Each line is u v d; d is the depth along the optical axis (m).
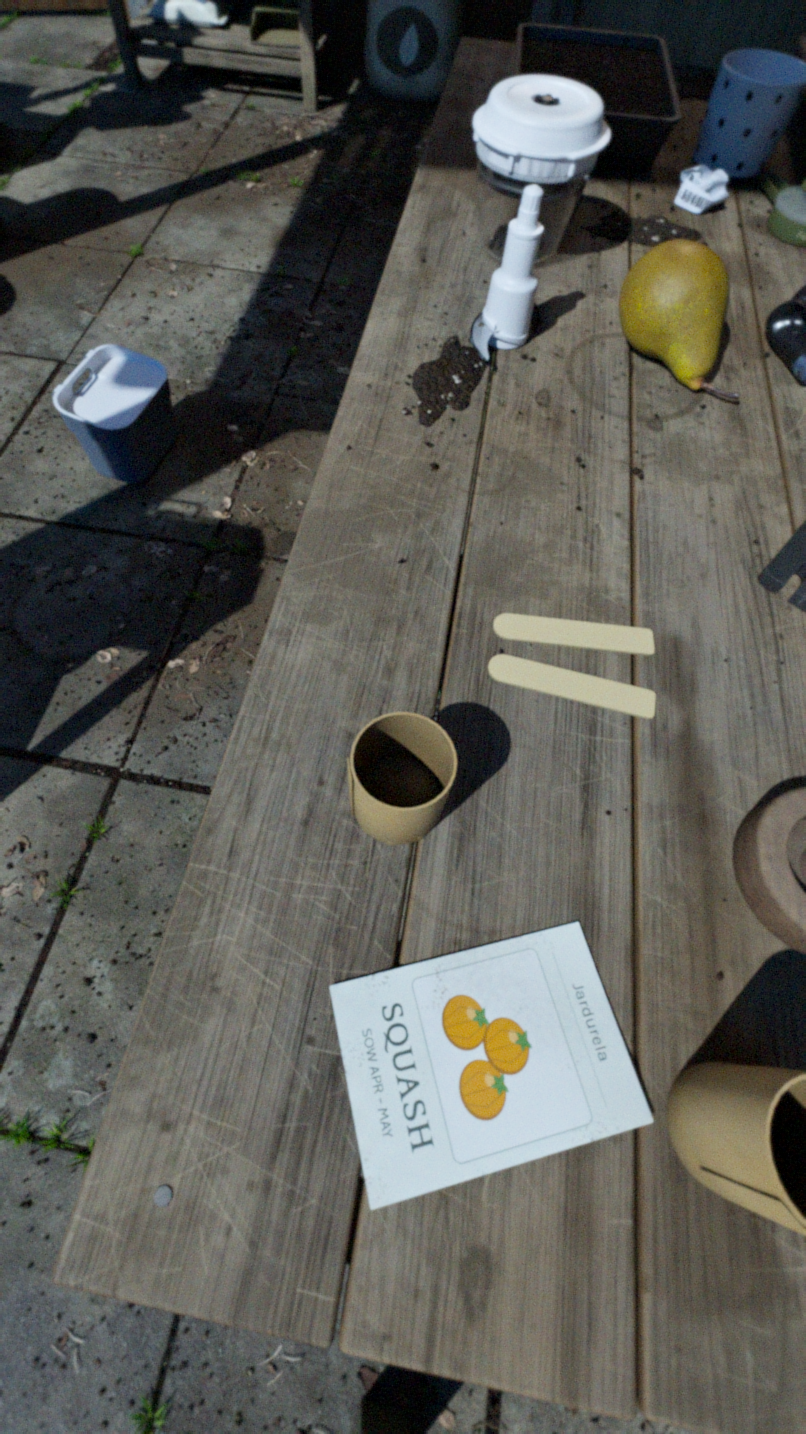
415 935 0.302
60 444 1.582
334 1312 0.238
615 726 0.359
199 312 1.866
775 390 0.510
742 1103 0.223
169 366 1.743
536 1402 0.799
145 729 1.221
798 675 0.381
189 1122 0.264
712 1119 0.236
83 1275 0.240
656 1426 0.793
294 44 2.431
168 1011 0.283
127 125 2.415
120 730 1.218
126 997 1.000
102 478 1.532
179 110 2.492
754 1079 0.229
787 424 0.490
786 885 0.293
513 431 0.475
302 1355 0.810
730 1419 0.228
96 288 1.902
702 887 0.317
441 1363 0.232
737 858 0.318
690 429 0.484
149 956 1.029
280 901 0.307
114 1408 0.783
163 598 1.367
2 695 1.245
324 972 0.293
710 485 0.455
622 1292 0.243
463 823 0.329
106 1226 0.247
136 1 2.646
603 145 0.499
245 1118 0.265
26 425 1.612
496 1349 0.234
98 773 1.181
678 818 0.333
